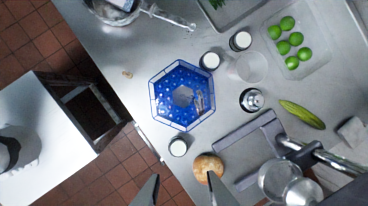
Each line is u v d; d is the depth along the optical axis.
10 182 0.760
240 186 0.681
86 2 0.561
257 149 0.704
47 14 1.441
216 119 0.681
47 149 0.766
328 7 0.651
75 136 0.773
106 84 1.516
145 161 1.585
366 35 0.608
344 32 0.653
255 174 0.684
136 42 0.638
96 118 1.525
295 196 0.400
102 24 0.624
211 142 0.685
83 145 0.779
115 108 1.534
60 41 1.462
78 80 1.136
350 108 0.730
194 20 0.652
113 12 0.621
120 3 0.517
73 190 1.544
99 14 0.617
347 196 0.335
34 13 1.432
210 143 0.685
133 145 1.567
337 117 0.727
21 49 1.439
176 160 0.677
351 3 0.596
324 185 1.541
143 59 0.644
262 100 0.646
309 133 0.720
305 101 0.710
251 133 0.697
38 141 0.751
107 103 1.391
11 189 0.763
